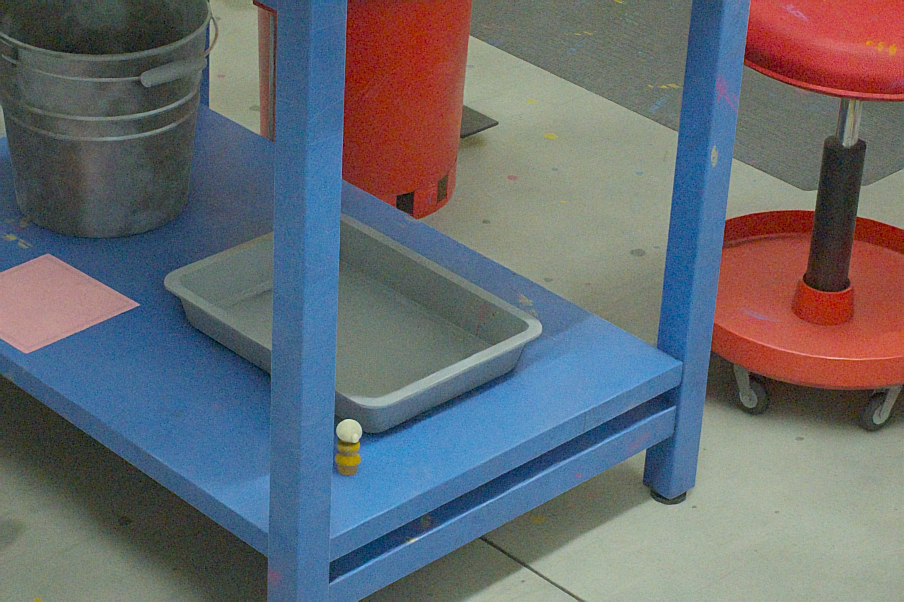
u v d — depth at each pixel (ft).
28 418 10.125
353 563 8.617
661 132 12.633
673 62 13.309
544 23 13.656
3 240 10.007
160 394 9.099
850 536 9.711
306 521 8.260
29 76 9.706
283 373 8.026
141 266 9.885
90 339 9.399
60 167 9.885
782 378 10.140
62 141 9.811
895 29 9.602
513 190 12.018
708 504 9.847
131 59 9.626
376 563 8.643
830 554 9.602
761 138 12.587
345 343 9.447
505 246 11.543
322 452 8.180
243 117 12.540
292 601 8.401
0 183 10.415
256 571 9.326
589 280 11.313
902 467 10.141
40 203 10.038
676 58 13.354
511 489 9.047
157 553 9.390
